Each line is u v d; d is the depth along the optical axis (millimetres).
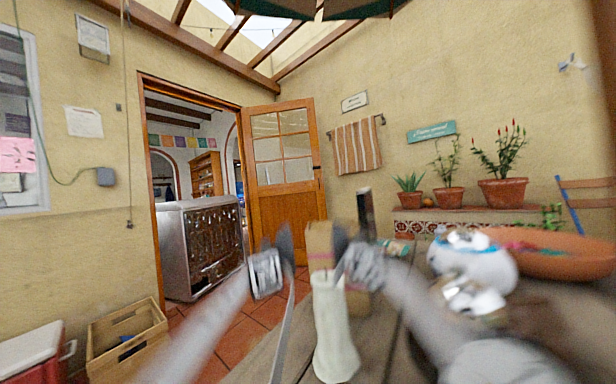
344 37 1922
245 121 2087
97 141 1182
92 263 1113
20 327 906
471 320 137
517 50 1169
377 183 1793
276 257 105
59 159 1054
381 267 92
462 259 292
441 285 160
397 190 1680
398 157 1657
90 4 1221
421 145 1537
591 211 1031
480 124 1300
